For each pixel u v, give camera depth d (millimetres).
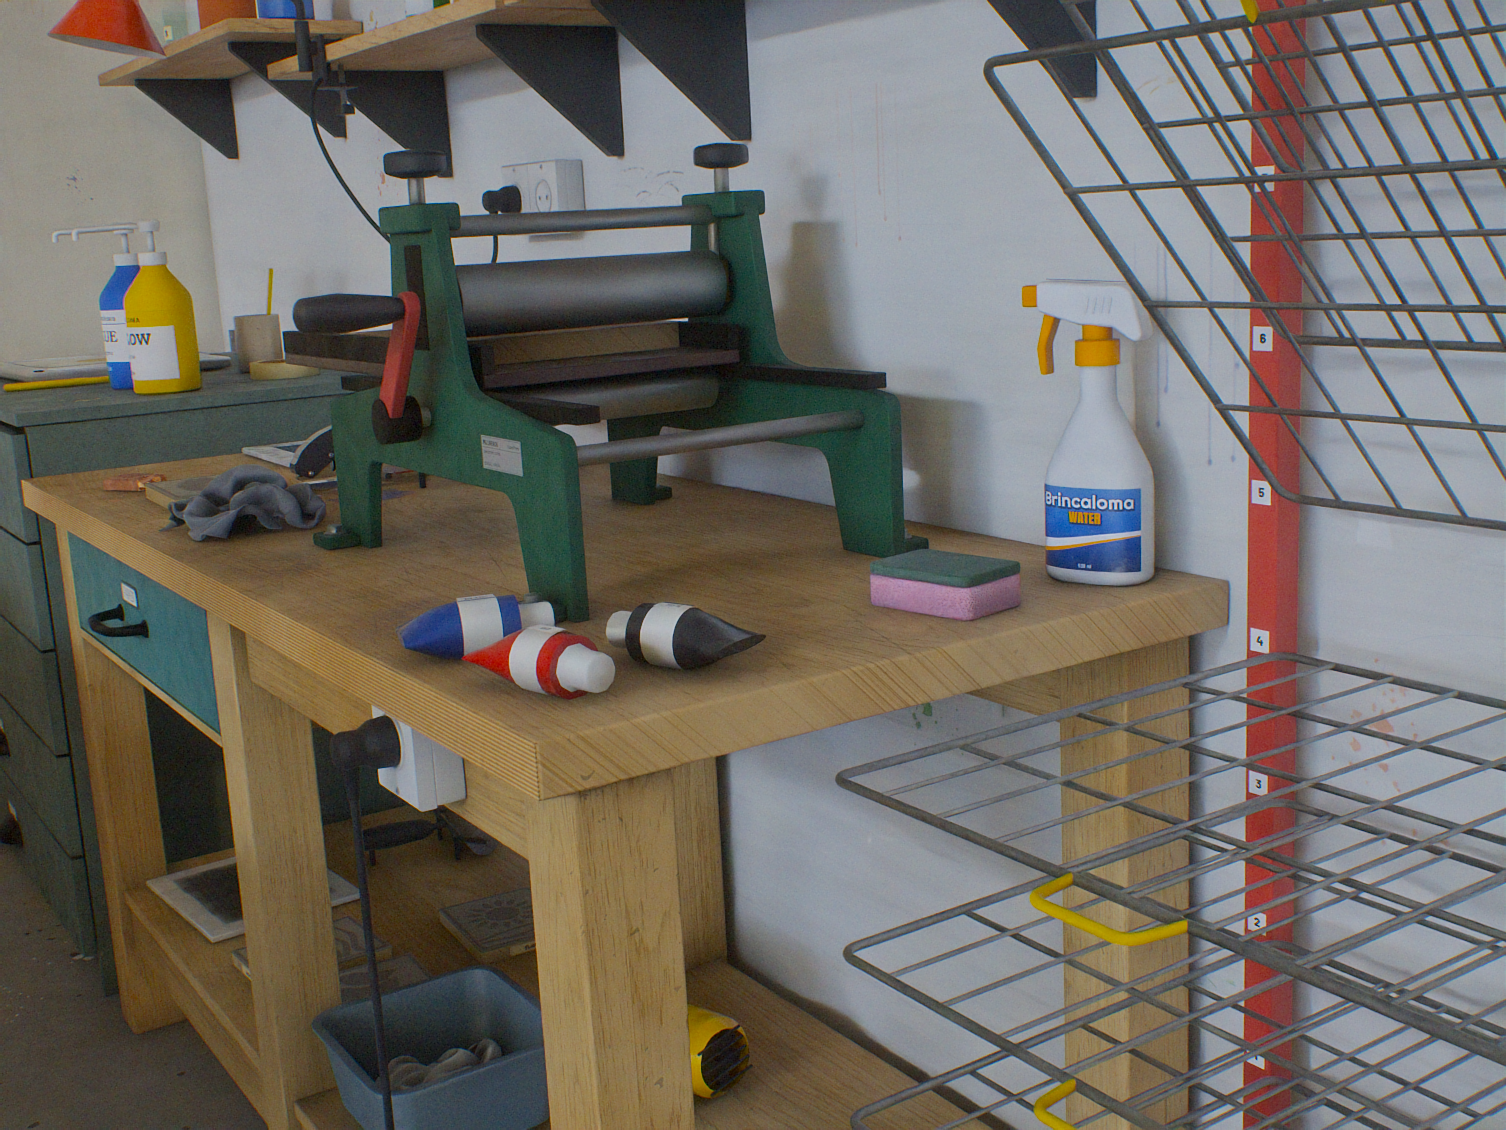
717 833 1895
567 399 1428
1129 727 997
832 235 1587
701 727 995
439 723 1052
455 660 1123
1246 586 1231
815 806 1765
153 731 2365
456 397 1325
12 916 2692
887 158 1501
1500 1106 947
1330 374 1141
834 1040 1717
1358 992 647
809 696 1037
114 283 2492
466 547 1528
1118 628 1182
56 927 2639
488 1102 1537
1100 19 1265
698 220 1490
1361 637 1153
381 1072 1180
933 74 1432
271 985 1623
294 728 1600
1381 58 1071
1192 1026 1348
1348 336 1124
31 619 2296
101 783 2189
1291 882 1199
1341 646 1168
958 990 1604
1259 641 1162
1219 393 1224
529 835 1036
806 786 1774
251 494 1681
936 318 1478
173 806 2396
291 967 1632
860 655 1082
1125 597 1202
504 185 2072
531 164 2003
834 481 1421
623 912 1006
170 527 1702
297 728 1601
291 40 2490
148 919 2122
